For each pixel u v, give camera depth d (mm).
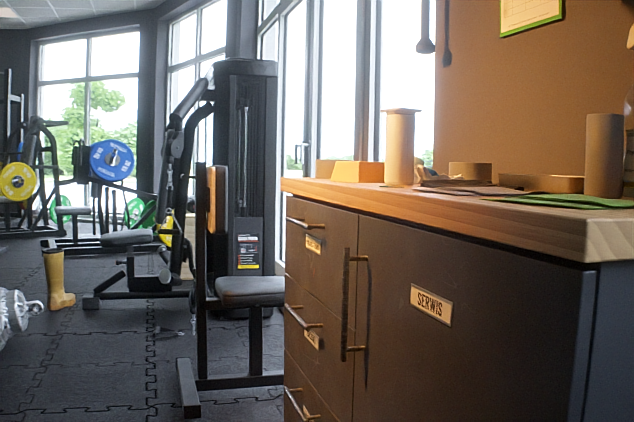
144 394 2164
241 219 3244
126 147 5420
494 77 1342
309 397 1309
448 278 692
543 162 1172
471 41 1436
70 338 2799
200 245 2091
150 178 7675
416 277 778
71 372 2335
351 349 957
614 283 476
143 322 3172
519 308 552
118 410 1998
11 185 5945
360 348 962
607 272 472
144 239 3342
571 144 1085
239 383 2181
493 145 1354
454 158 1536
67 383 2210
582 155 1055
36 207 8175
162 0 7159
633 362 494
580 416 481
